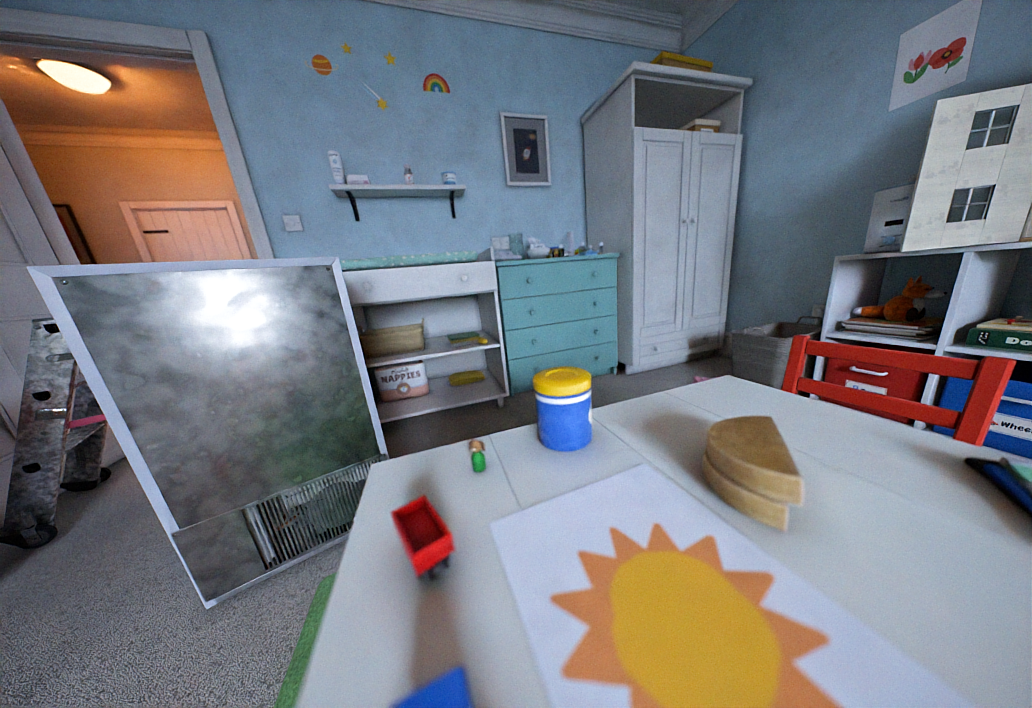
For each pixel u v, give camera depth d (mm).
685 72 1662
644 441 422
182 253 3088
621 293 2019
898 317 1244
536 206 2156
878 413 1276
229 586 751
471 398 1707
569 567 250
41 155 2644
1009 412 978
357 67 1662
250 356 704
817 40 1532
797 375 721
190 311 636
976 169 898
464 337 1695
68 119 2499
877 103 1378
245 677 604
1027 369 1104
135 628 720
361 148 1750
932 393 1123
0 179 1302
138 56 1426
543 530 289
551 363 1940
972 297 1053
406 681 188
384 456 925
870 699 161
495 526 299
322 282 763
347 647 209
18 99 2228
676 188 1837
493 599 232
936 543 242
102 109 2419
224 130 1535
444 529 254
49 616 770
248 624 704
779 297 1898
